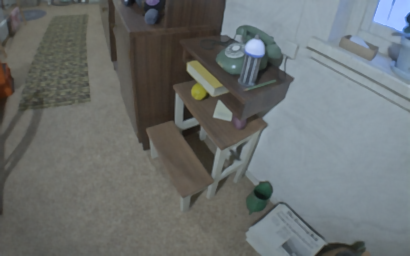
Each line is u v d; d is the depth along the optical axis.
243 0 0.924
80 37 2.119
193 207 0.769
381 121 0.478
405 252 0.264
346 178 0.555
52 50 1.704
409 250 0.255
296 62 0.724
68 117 1.059
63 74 1.432
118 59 1.154
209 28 1.004
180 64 0.973
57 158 0.760
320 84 0.648
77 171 0.749
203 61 0.736
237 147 1.060
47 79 1.301
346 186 0.551
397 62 0.464
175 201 0.780
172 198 0.792
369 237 0.423
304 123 0.705
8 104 0.889
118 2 1.108
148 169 0.918
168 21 0.847
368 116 0.512
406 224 0.324
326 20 0.617
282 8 0.756
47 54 1.613
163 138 0.890
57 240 0.347
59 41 1.906
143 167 0.921
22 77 1.196
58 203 0.530
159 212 0.702
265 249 0.549
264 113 0.873
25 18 2.201
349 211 0.523
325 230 0.593
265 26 0.832
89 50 1.914
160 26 0.866
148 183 0.838
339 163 0.583
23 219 0.323
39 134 0.836
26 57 1.450
